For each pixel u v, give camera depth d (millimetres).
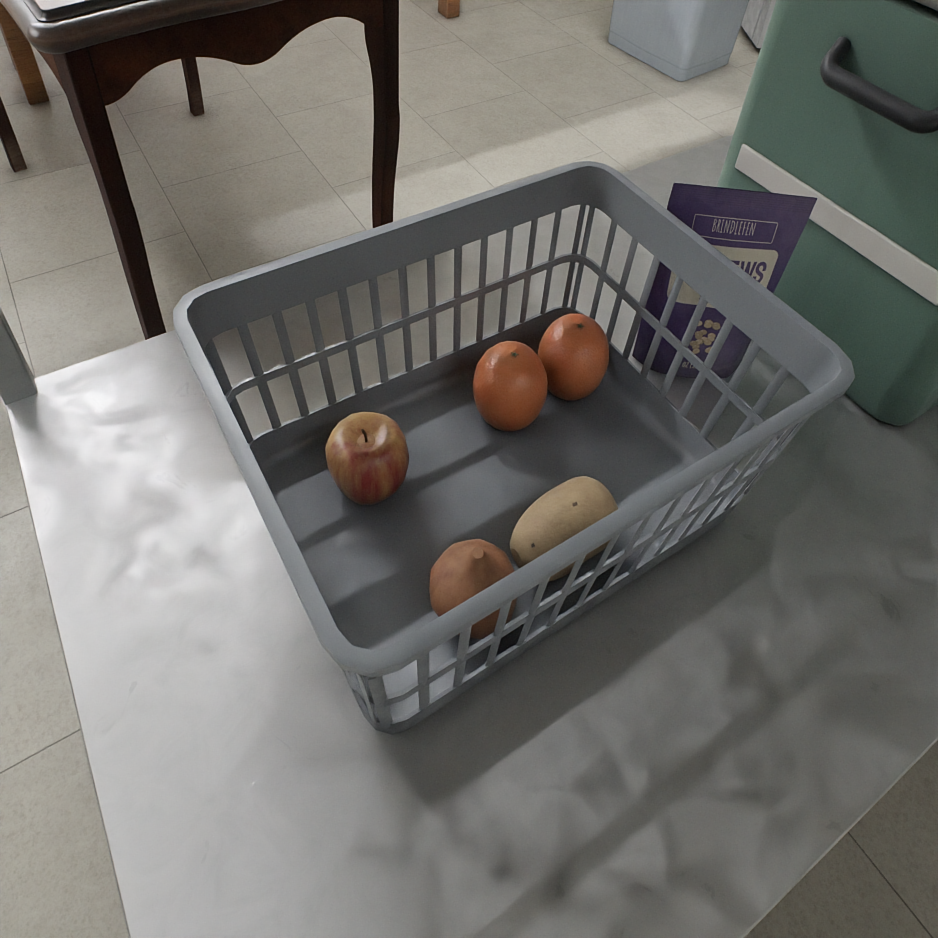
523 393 654
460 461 674
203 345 553
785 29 689
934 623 597
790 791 506
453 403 721
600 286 736
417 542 615
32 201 1308
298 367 626
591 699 540
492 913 450
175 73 1661
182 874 455
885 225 666
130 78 716
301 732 514
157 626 559
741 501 667
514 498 650
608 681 550
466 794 494
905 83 612
